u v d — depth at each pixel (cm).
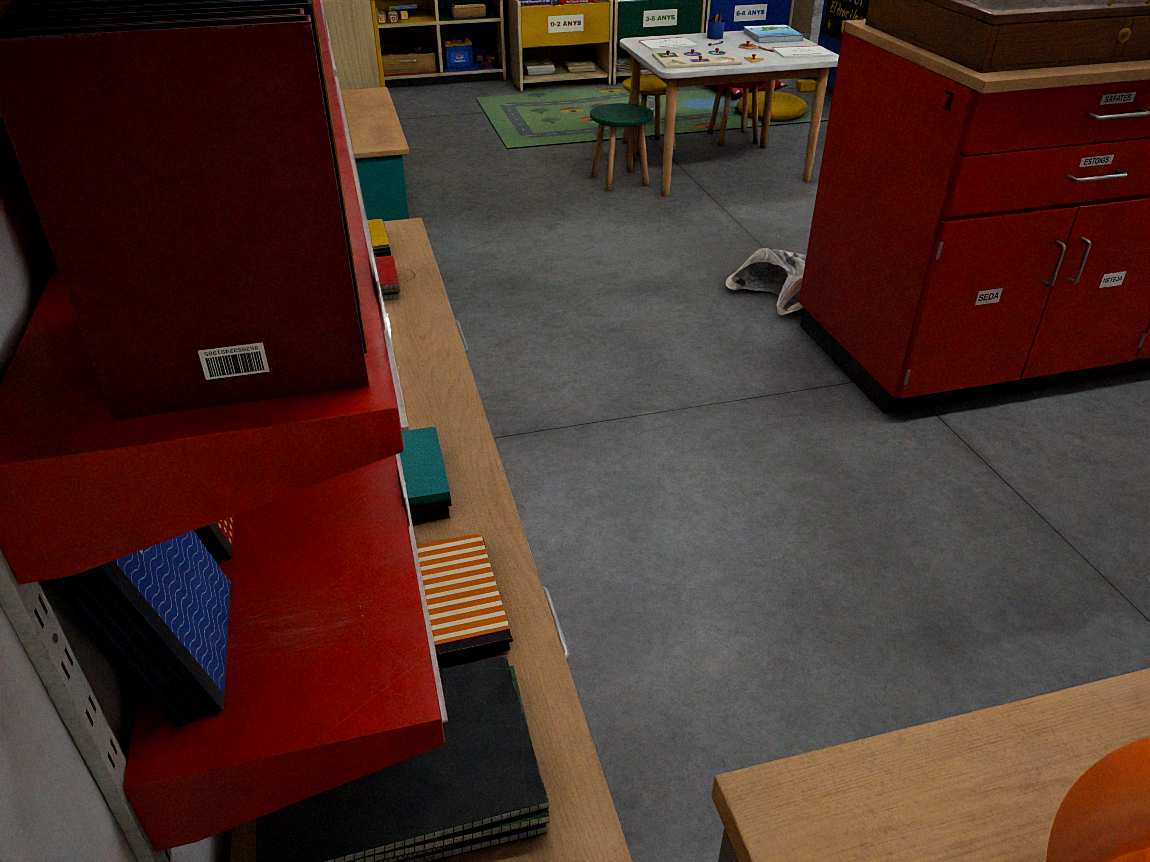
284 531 89.7
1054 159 211.8
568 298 309.6
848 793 60.0
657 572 203.0
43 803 56.1
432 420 160.7
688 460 236.2
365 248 72.5
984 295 230.1
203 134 45.4
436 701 73.2
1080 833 44.3
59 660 59.0
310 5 46.6
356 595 82.7
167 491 53.4
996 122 202.0
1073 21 196.8
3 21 43.6
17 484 50.6
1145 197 226.7
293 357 53.7
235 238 48.8
